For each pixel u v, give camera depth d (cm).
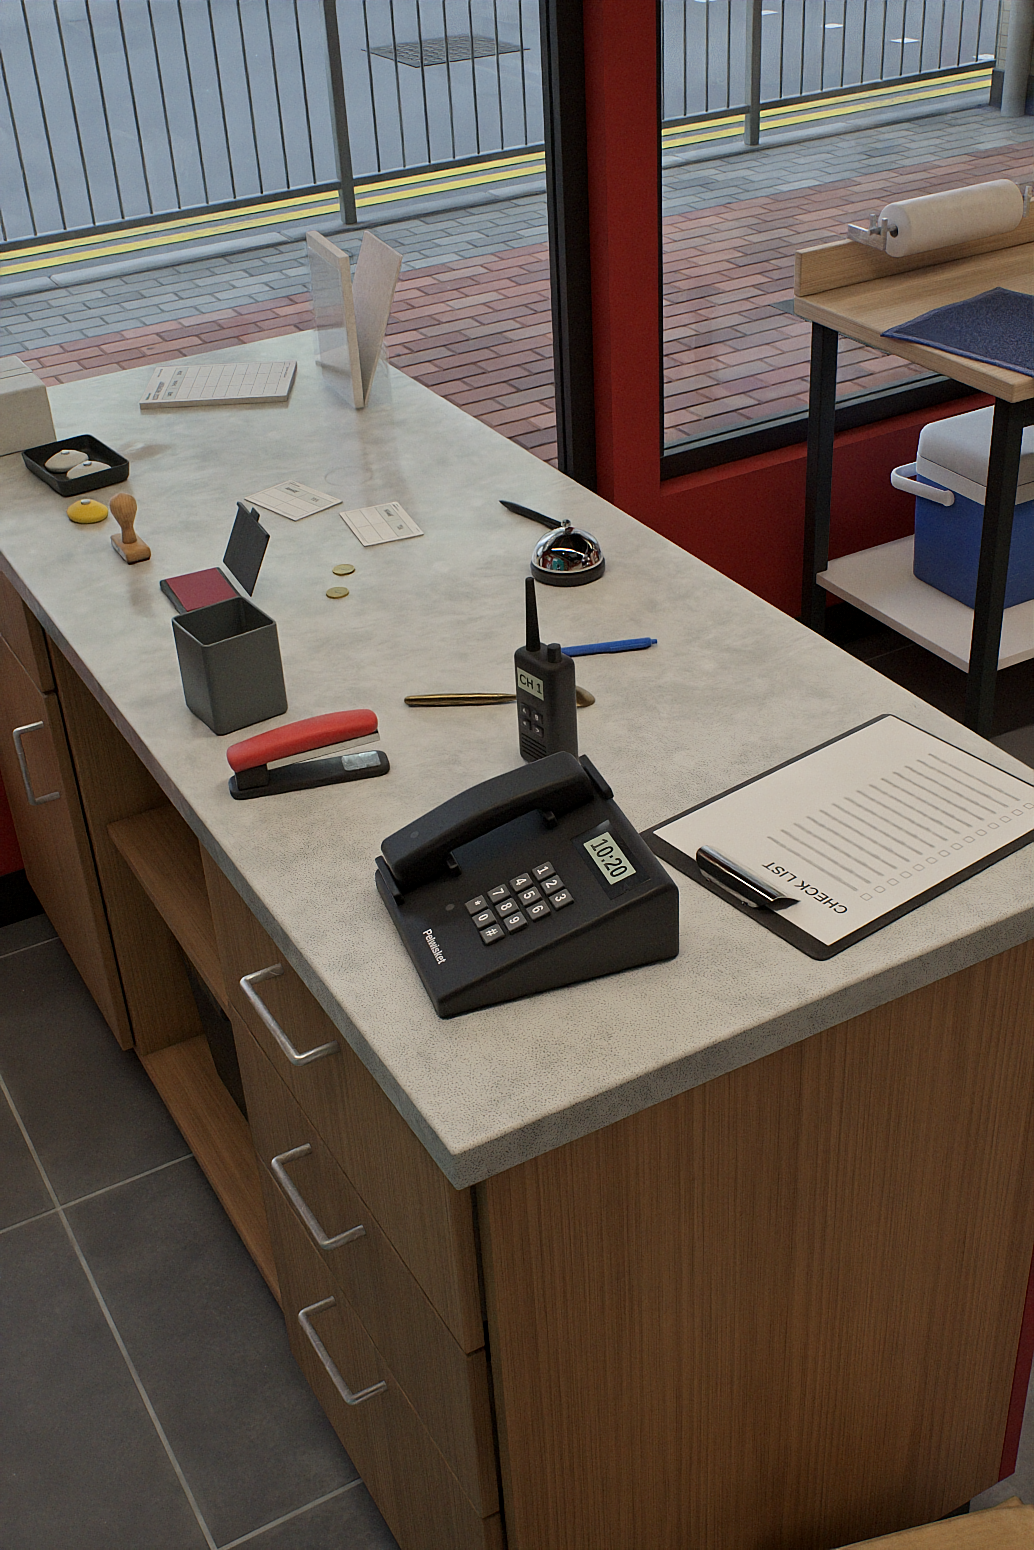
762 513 343.7
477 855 144.1
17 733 227.1
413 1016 133.8
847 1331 160.1
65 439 234.0
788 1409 161.3
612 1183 133.8
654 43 286.7
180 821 231.9
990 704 309.3
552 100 291.7
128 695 178.8
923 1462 178.9
